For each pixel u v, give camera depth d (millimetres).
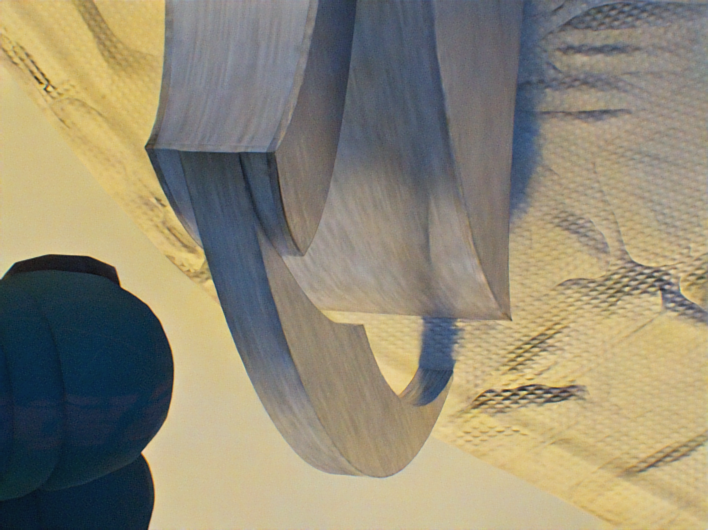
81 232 241
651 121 217
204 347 237
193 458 240
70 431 96
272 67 133
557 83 220
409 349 229
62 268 103
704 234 217
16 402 93
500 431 227
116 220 239
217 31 135
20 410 93
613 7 217
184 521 241
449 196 169
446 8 155
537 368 224
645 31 217
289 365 148
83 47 236
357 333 170
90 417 96
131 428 98
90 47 236
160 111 134
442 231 175
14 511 109
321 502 235
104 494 113
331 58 140
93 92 237
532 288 223
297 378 150
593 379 223
